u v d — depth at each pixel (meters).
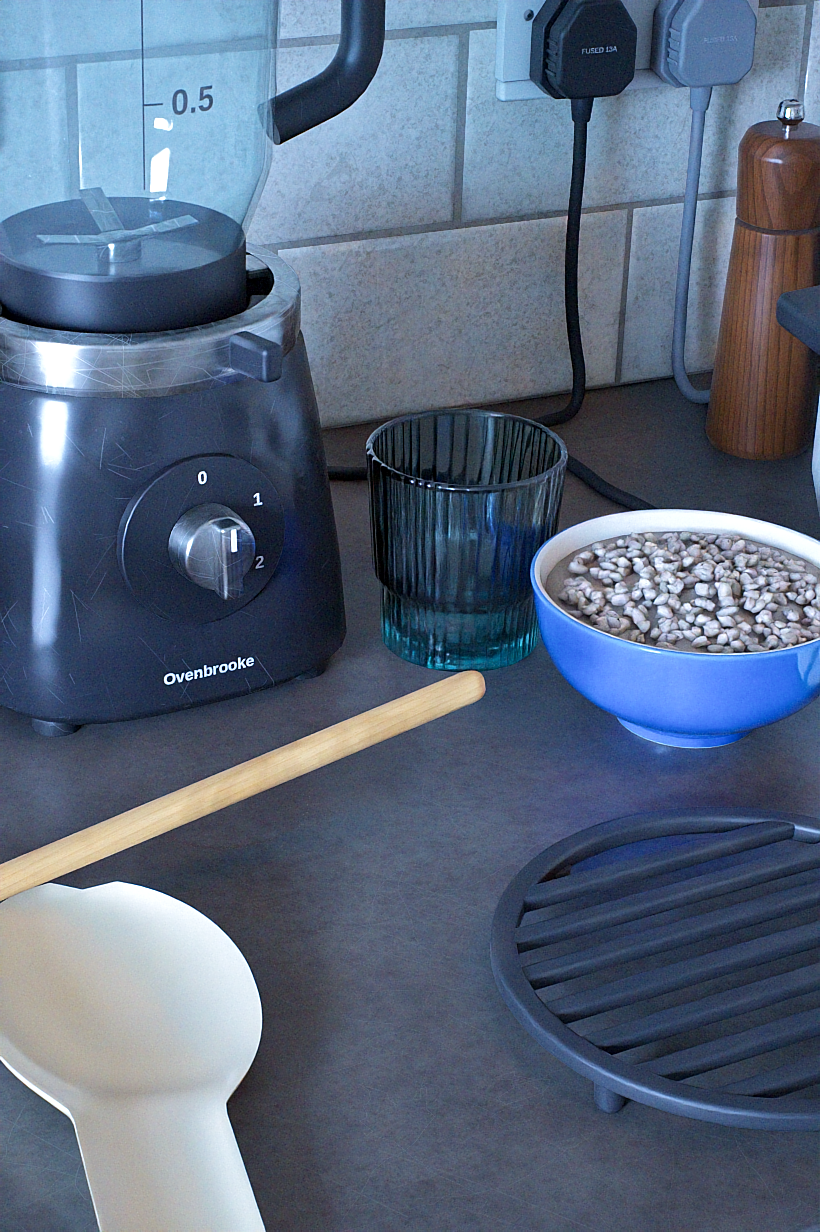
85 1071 0.753
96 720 0.948
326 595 0.982
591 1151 0.739
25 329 0.904
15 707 0.946
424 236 1.217
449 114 1.194
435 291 1.233
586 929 0.821
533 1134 0.746
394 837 0.896
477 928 0.845
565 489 1.185
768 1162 0.737
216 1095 0.742
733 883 0.846
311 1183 0.723
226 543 0.905
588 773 0.942
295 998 0.805
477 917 0.851
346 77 0.960
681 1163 0.735
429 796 0.923
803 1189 0.726
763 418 1.212
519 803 0.920
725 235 1.294
